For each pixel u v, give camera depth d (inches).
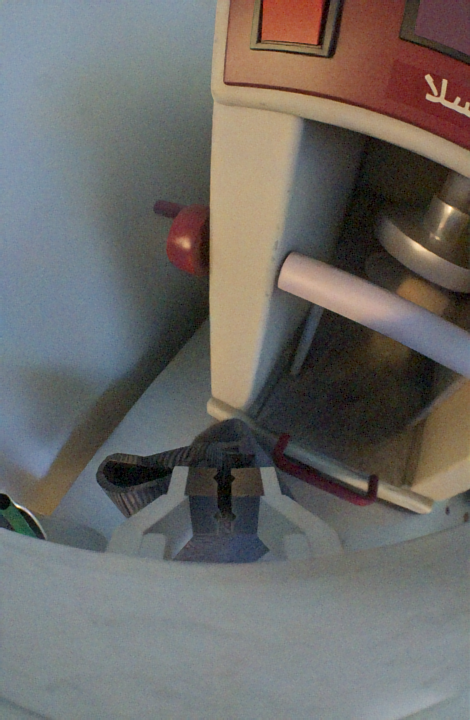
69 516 8.87
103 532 8.77
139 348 14.18
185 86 7.58
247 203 4.74
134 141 7.54
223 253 5.86
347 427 10.64
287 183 4.18
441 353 5.00
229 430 10.63
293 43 2.16
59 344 9.12
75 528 6.85
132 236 10.10
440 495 8.62
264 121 3.47
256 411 10.58
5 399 7.53
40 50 2.89
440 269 6.44
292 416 10.75
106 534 8.75
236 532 3.34
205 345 14.11
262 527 3.22
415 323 5.02
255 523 3.31
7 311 6.57
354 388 11.69
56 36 2.88
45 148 5.08
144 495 3.76
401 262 7.12
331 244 11.44
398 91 2.15
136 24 4.18
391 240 7.14
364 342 13.23
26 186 5.27
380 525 9.71
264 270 5.70
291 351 12.32
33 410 8.94
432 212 6.74
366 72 2.15
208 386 12.82
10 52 2.33
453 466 7.26
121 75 5.34
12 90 3.18
